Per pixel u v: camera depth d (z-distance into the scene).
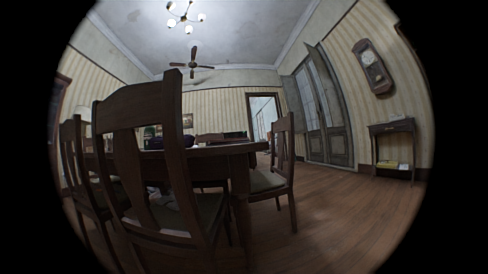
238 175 0.353
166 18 1.237
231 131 3.100
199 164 0.349
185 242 0.181
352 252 0.187
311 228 0.523
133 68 1.962
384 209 0.282
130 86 0.165
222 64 3.228
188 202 0.178
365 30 0.517
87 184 0.153
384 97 0.617
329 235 0.391
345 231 0.353
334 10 0.768
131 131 0.173
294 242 0.448
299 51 2.116
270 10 1.423
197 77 3.208
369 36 0.511
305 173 1.753
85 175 0.155
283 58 2.908
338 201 0.697
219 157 0.359
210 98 3.159
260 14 1.542
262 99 5.636
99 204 0.195
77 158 0.133
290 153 0.605
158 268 0.219
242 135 2.867
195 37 1.991
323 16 1.038
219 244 0.513
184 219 0.176
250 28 1.940
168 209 0.347
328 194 0.883
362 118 1.007
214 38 2.149
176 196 0.175
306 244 0.399
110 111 0.159
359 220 0.364
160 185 0.742
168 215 0.304
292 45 2.300
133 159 0.174
